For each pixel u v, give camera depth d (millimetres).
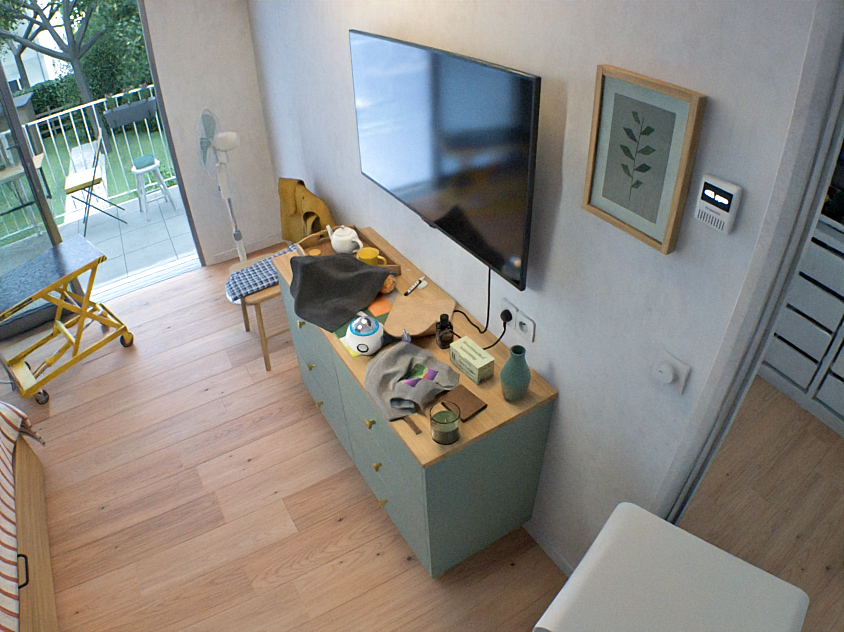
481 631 1728
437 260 1939
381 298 1934
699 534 1973
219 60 3024
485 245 1487
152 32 2706
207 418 2562
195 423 2534
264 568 1930
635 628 933
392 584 1886
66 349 2819
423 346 1726
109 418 2547
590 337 1349
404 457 1516
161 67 2847
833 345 2214
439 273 1961
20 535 1667
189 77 2977
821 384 2407
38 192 2796
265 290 2642
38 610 1530
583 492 1619
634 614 958
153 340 3056
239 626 1729
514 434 1554
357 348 1653
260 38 2898
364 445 1916
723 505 2070
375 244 2159
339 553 1992
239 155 3428
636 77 912
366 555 1986
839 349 2245
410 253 2118
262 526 2084
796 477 2134
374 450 1808
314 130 2600
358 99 1860
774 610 916
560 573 1896
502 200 1344
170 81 2924
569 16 1022
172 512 2118
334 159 2492
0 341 3060
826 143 696
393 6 1577
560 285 1384
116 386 2738
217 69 3048
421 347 1723
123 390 2714
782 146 745
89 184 3962
